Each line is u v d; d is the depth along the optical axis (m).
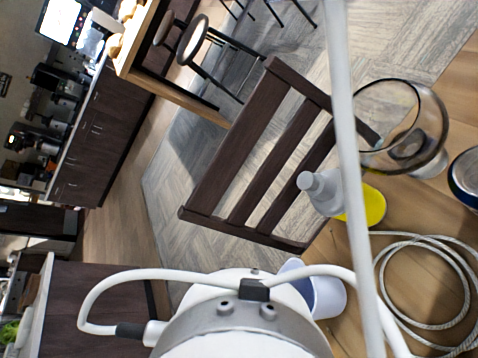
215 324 0.087
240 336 0.080
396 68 1.242
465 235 0.312
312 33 1.770
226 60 2.637
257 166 1.799
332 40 0.051
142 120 4.276
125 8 1.846
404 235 0.359
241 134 0.583
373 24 1.415
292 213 1.456
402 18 1.295
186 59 1.596
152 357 0.090
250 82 2.178
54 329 1.677
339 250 0.422
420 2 1.248
